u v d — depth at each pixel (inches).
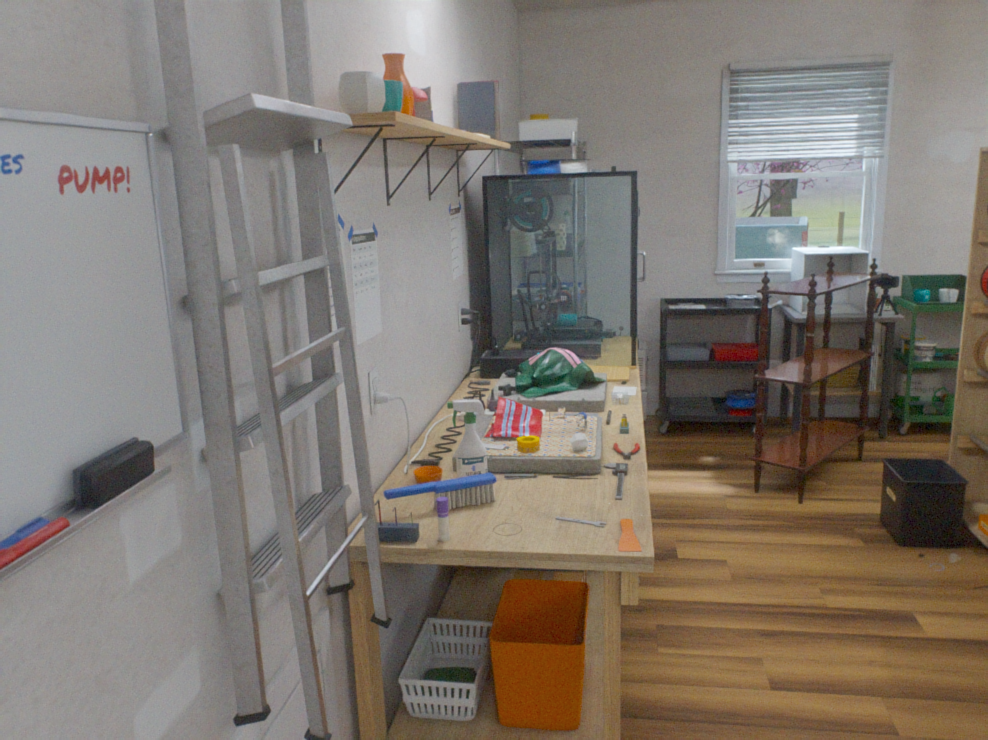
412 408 100.13
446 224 119.13
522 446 87.86
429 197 108.09
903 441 189.50
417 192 102.27
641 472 86.39
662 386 196.45
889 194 195.81
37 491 35.39
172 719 46.73
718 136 198.41
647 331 211.88
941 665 104.05
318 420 66.28
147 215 43.52
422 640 90.63
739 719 95.01
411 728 82.02
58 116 36.41
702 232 204.15
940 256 197.35
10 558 31.58
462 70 130.66
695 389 213.56
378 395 83.85
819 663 105.31
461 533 72.85
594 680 88.87
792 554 135.46
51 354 36.23
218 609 52.10
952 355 192.38
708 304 204.93
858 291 192.56
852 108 190.74
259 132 51.20
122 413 41.39
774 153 195.58
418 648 89.00
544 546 69.74
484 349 152.23
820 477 168.99
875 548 136.64
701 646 109.95
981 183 132.35
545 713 80.58
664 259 207.03
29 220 34.87
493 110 121.89
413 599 100.87
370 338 83.36
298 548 51.48
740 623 115.24
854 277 165.79
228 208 46.50
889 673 102.75
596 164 204.10
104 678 40.64
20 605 34.95
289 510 50.45
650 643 111.03
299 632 52.36
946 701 97.02
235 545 50.11
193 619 49.07
